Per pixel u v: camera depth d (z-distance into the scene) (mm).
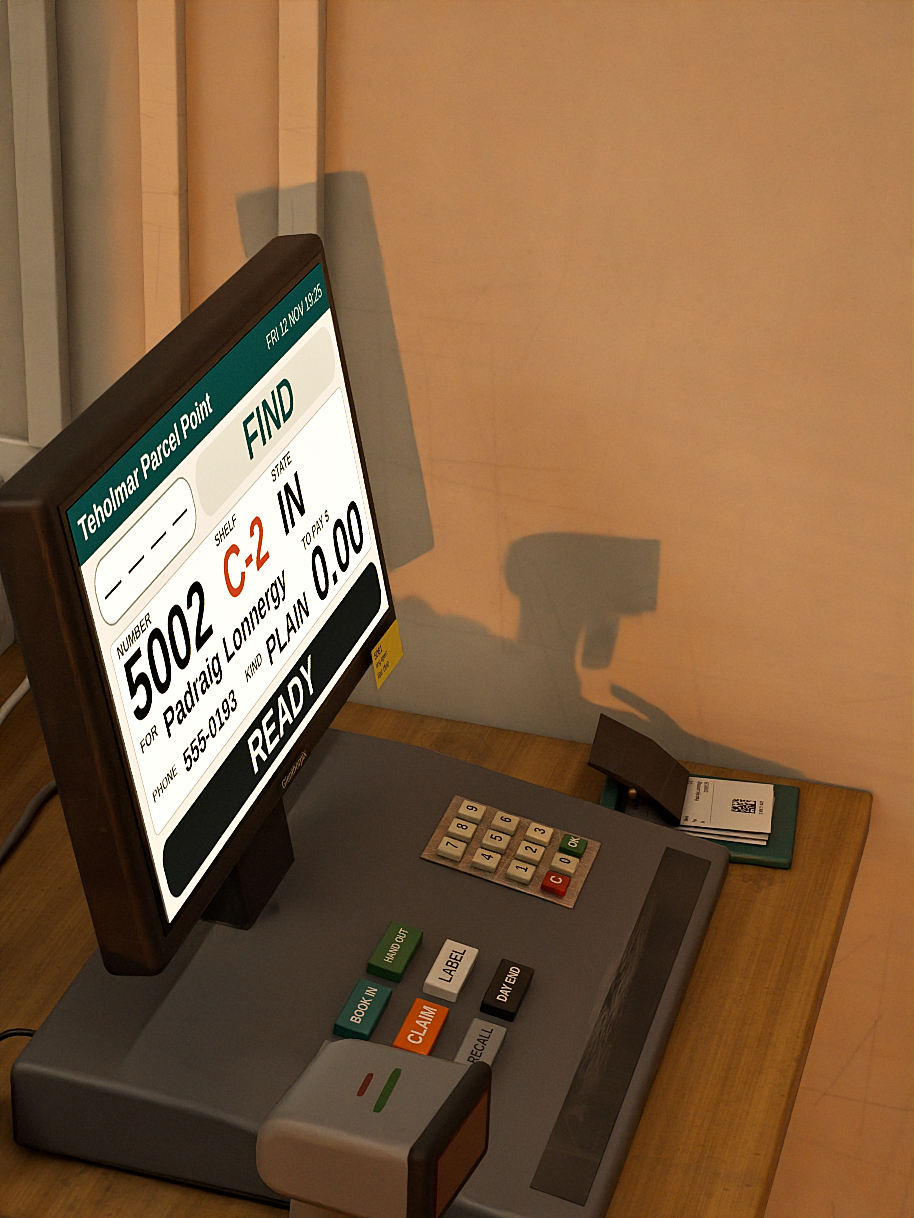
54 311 1629
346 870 1425
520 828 1491
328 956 1356
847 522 1557
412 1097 1018
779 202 1480
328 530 1414
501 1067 1305
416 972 1358
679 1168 1297
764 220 1487
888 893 1665
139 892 1183
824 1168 1778
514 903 1429
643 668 1642
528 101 1496
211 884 1255
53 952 1444
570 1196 1231
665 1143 1314
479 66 1495
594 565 1619
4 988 1412
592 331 1549
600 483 1592
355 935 1376
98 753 1152
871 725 1614
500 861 1458
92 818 1169
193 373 1253
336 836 1454
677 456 1569
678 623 1620
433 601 1664
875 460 1534
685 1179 1289
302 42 1502
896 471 1533
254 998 1315
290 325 1371
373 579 1479
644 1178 1289
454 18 1486
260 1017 1302
